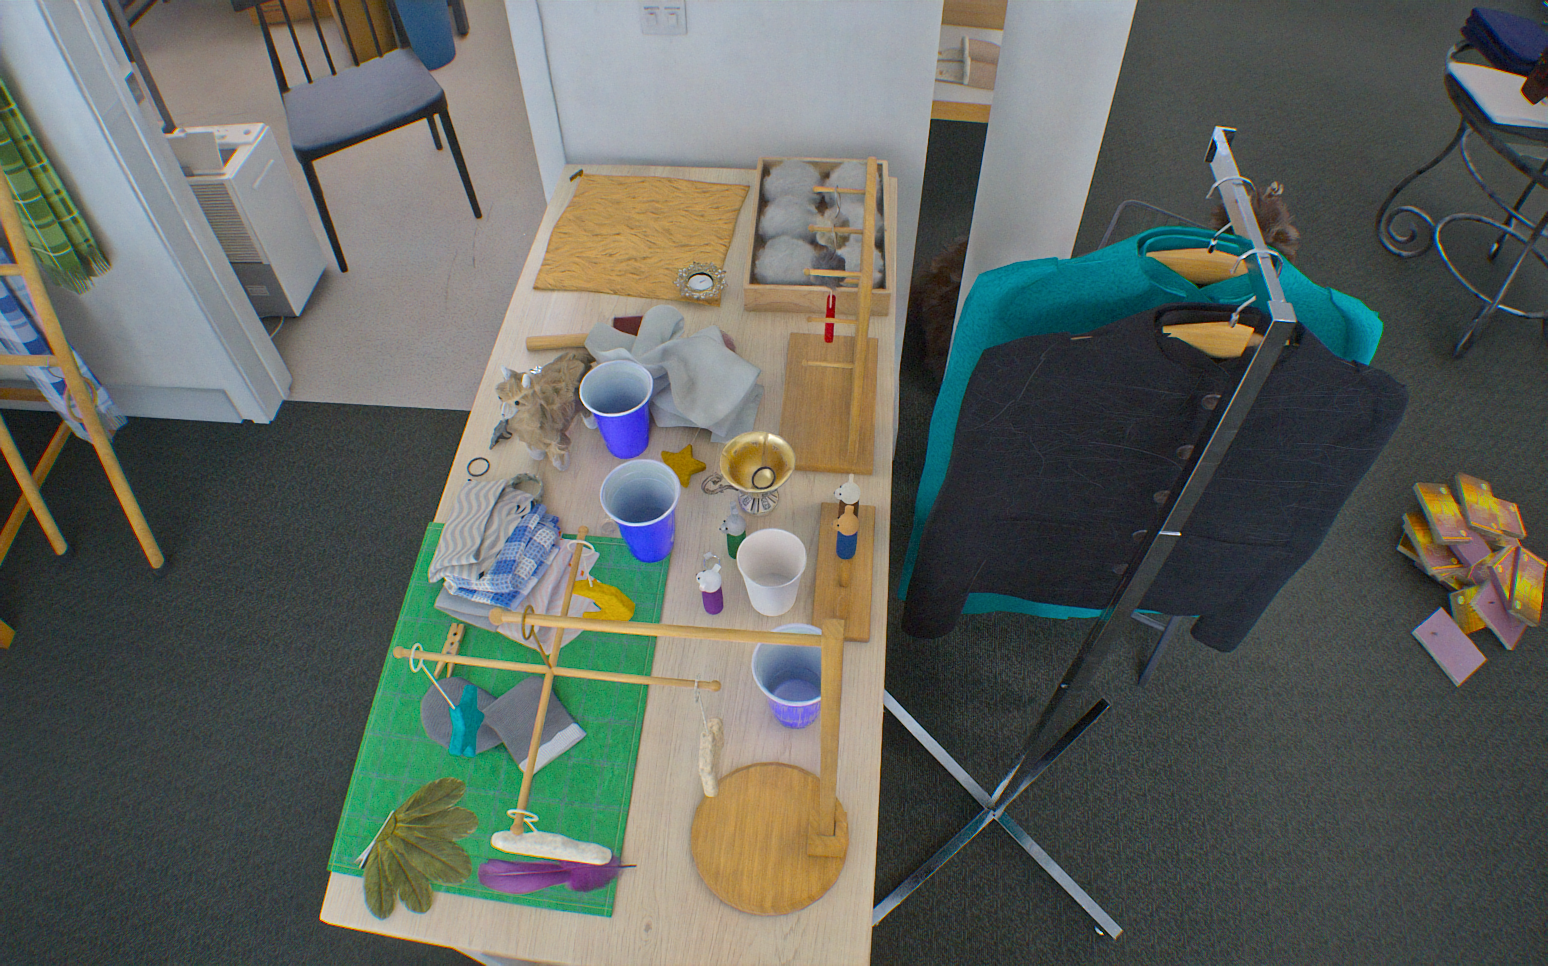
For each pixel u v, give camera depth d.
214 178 2.310
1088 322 0.999
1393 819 1.857
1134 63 3.569
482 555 1.173
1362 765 1.935
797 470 1.306
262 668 2.094
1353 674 2.065
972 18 2.917
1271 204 2.062
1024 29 1.478
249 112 3.461
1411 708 2.007
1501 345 2.694
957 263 2.442
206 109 3.500
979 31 2.928
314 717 2.027
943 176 3.104
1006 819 1.853
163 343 2.287
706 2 1.478
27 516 2.339
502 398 1.160
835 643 0.597
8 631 2.096
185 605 2.187
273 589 2.217
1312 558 2.251
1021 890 1.817
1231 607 1.268
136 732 1.987
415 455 2.452
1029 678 2.087
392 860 0.986
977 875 1.838
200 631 2.146
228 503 2.365
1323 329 0.969
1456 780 1.898
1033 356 0.910
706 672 1.137
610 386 1.292
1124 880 1.820
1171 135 3.278
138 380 2.426
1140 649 2.121
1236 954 1.717
